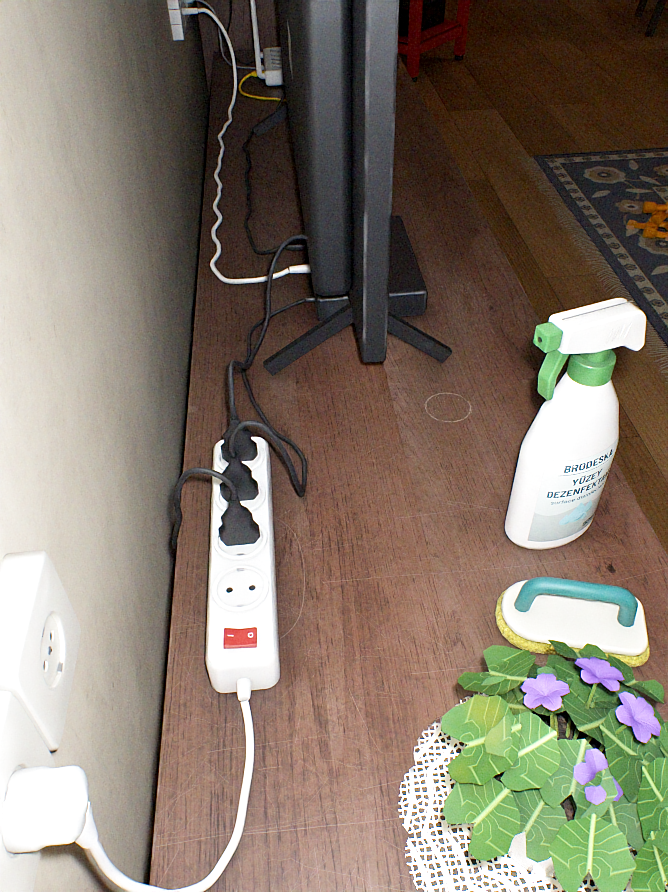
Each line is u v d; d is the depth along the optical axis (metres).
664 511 1.389
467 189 1.267
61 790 0.346
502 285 1.038
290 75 0.982
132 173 0.900
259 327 0.972
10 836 0.339
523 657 0.488
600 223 2.226
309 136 0.701
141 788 0.700
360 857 0.504
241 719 0.576
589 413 0.592
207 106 2.155
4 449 0.431
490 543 0.700
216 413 0.845
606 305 0.554
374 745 0.559
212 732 0.569
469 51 3.514
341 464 0.781
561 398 0.592
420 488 0.754
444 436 0.811
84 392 0.609
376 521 0.722
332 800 0.531
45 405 0.509
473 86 3.155
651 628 0.630
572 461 0.613
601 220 2.240
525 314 0.984
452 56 3.463
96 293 0.675
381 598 0.656
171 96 1.341
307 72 0.662
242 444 0.714
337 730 0.568
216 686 0.585
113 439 0.694
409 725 0.570
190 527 0.720
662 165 2.522
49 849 0.456
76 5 0.695
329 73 0.661
